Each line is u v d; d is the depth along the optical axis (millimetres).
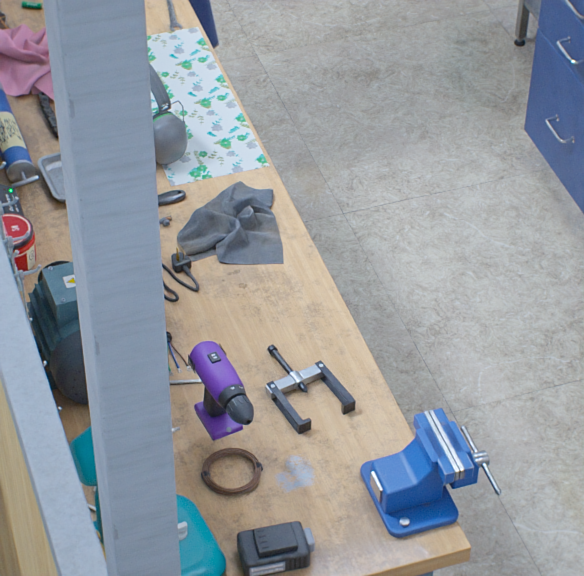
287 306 3281
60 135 830
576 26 4400
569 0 4407
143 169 820
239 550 2823
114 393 921
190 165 3586
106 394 919
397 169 4925
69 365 2986
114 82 779
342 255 4655
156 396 934
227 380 2857
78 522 1522
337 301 3292
